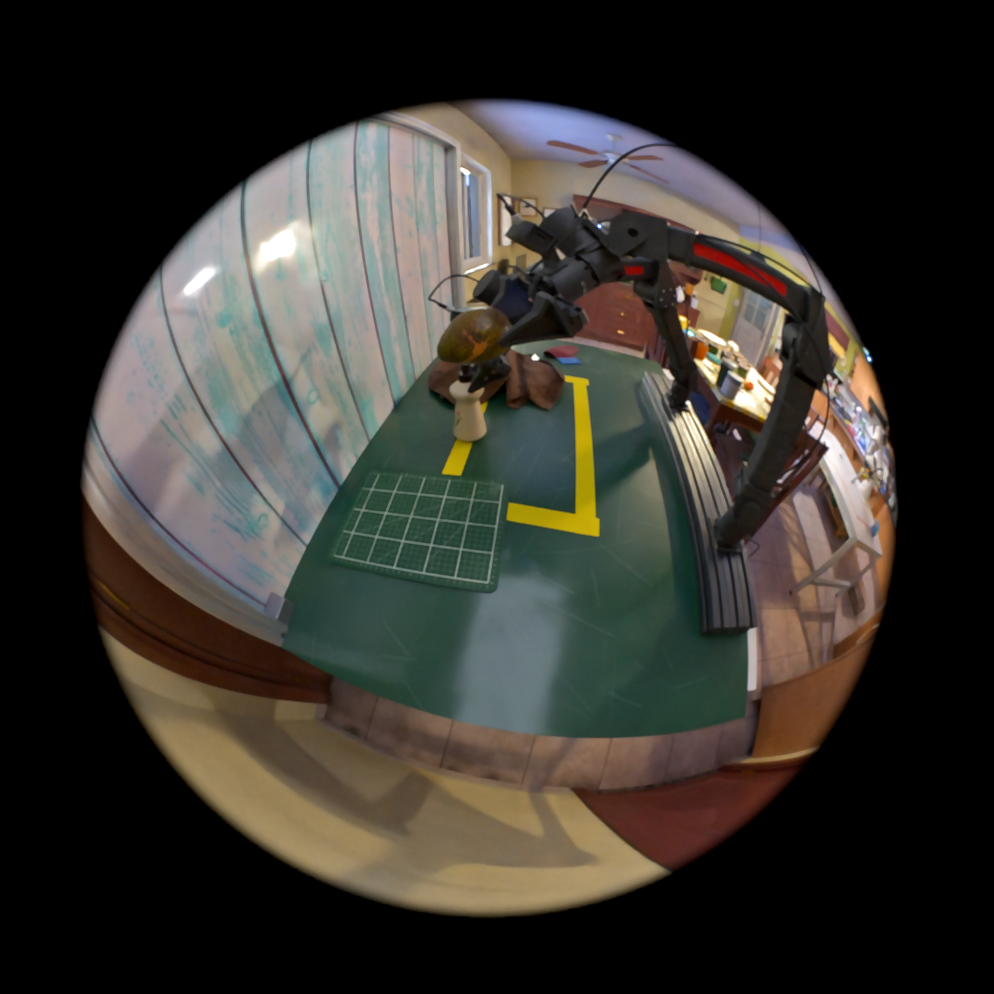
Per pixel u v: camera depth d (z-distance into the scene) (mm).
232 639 488
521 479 544
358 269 384
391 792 464
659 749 752
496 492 522
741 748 599
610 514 494
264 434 320
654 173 848
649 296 395
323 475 483
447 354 309
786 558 1222
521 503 511
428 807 435
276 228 161
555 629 379
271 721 551
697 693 291
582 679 332
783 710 485
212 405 214
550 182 1631
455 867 176
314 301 322
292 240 205
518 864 201
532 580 425
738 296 1924
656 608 385
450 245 703
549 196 1824
